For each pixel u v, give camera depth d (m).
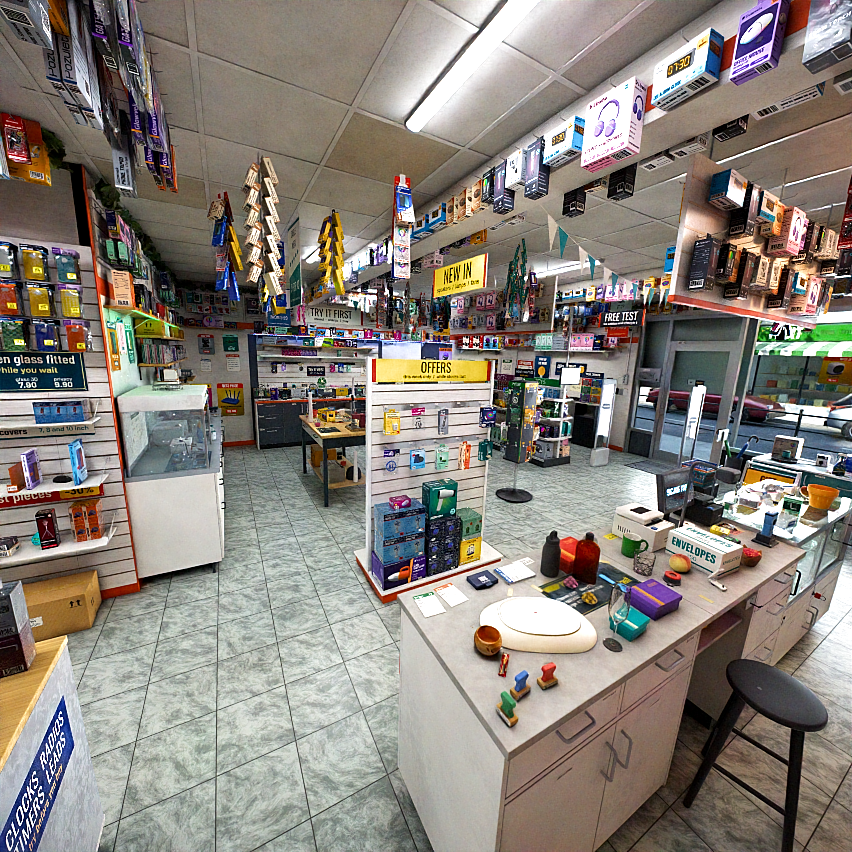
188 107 1.593
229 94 1.503
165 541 2.732
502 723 0.912
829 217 2.313
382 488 2.804
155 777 1.530
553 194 1.820
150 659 2.113
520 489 4.979
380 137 1.786
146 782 1.510
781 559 1.719
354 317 7.358
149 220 3.085
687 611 1.343
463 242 2.600
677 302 1.630
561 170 1.580
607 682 1.038
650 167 1.501
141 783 1.506
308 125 1.704
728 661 1.716
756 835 1.396
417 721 1.324
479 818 0.993
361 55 1.284
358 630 2.400
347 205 2.649
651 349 6.879
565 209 1.827
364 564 2.977
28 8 0.722
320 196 2.504
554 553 1.498
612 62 1.273
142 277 2.957
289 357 6.905
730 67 1.028
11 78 1.428
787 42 0.921
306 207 2.709
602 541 1.844
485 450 3.056
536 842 1.041
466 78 1.336
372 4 1.088
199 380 6.262
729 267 1.621
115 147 1.532
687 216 1.541
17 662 0.994
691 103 1.130
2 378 2.127
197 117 1.657
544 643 1.142
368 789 1.521
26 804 0.859
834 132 1.594
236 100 1.539
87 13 1.072
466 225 2.310
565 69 1.310
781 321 2.206
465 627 1.234
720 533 1.938
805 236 2.017
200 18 1.149
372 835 1.372
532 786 0.967
